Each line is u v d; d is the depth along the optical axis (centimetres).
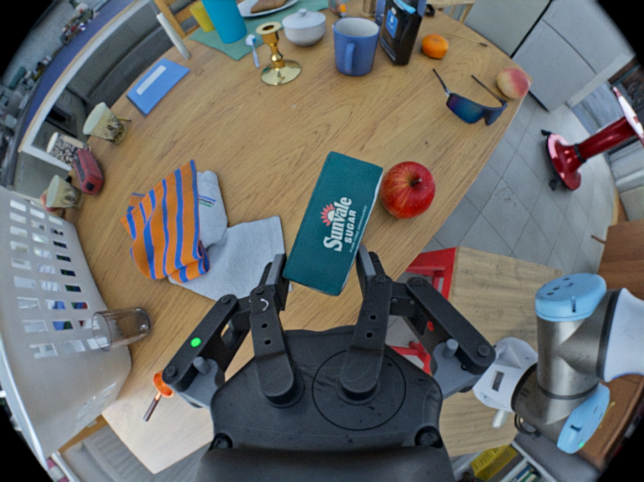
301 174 32.2
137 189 33.9
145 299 31.1
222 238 30.0
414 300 9.7
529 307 27.4
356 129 32.8
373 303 8.9
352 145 32.5
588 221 97.9
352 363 6.2
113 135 33.3
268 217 31.6
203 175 31.0
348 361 6.3
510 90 29.5
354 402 5.6
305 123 33.4
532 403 14.4
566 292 12.8
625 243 54.9
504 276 28.4
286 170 32.4
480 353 6.0
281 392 5.5
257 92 34.9
